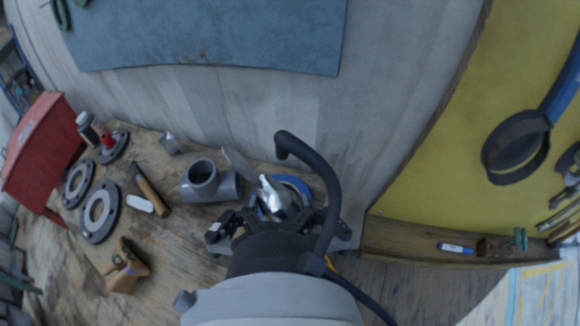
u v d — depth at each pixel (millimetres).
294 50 206
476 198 296
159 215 340
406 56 213
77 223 312
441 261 383
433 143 241
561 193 157
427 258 395
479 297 646
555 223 225
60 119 394
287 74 261
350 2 170
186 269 296
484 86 147
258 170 427
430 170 285
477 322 544
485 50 119
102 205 356
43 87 865
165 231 337
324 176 85
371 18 187
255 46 214
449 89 182
